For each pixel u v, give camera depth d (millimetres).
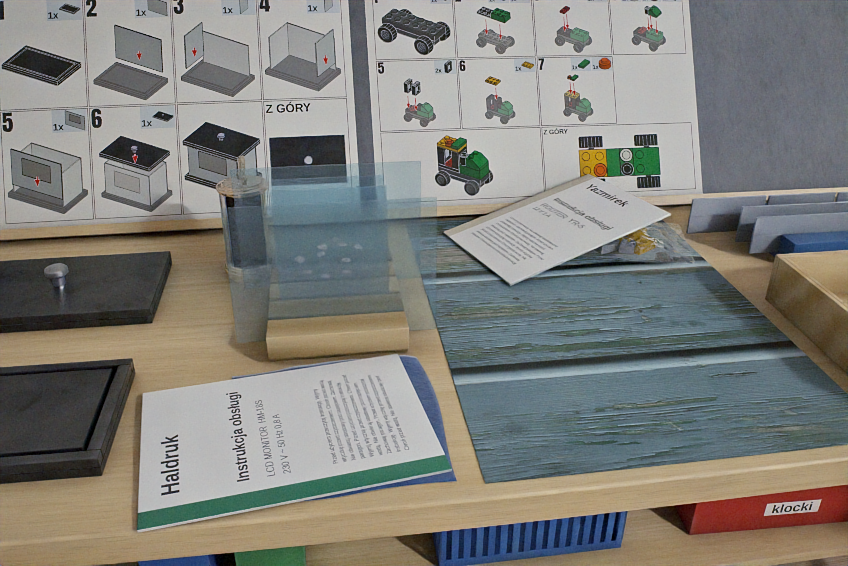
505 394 609
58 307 700
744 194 968
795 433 565
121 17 880
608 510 529
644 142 961
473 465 536
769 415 585
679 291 766
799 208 847
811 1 995
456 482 520
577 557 1124
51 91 869
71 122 872
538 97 944
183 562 988
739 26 981
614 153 956
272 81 902
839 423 576
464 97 932
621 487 520
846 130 999
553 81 946
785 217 814
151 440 548
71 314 690
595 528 1114
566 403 599
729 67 978
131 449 548
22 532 475
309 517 492
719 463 537
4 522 482
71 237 879
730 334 692
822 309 665
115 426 563
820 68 995
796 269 702
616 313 725
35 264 780
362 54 917
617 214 850
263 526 490
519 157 940
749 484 538
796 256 727
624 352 665
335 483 513
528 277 776
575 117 950
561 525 1099
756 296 759
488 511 512
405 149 922
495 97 937
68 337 684
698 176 970
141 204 881
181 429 560
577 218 858
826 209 853
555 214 875
